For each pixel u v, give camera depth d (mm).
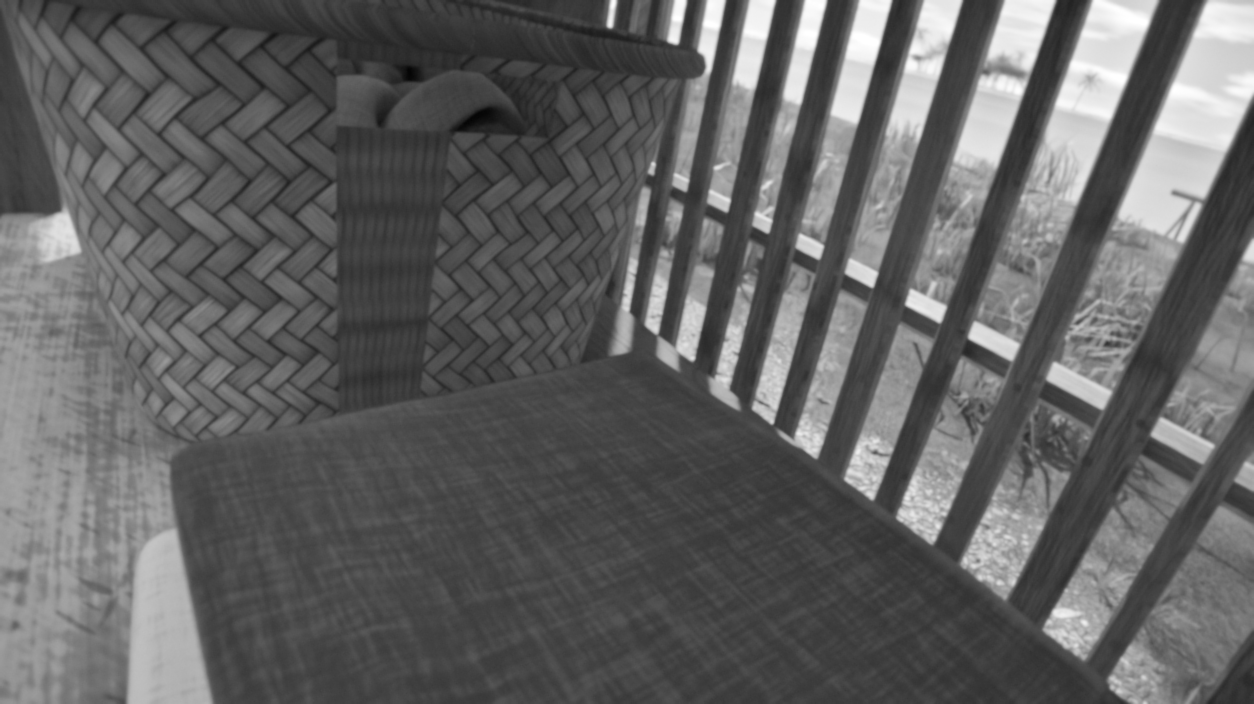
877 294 704
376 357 418
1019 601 613
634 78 409
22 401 417
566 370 358
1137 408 520
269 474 228
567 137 403
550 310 473
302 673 166
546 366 503
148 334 371
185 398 392
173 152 311
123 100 297
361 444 259
